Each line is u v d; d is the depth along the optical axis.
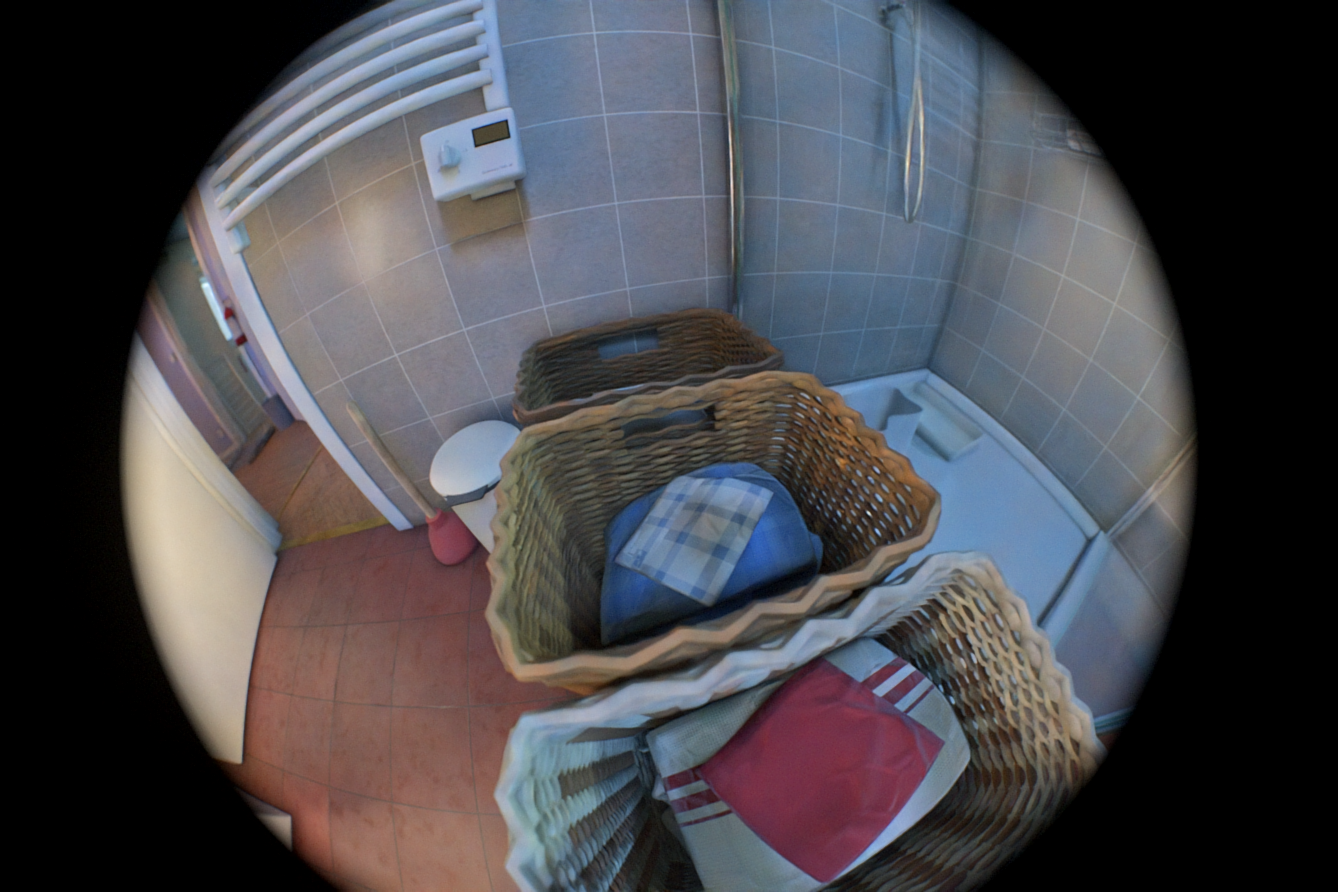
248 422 1.611
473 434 0.519
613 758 0.271
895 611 0.232
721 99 0.319
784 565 0.285
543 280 0.470
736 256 0.500
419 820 0.240
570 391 0.603
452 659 0.484
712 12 0.200
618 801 0.216
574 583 0.414
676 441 0.393
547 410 0.347
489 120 0.227
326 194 0.237
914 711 0.164
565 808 0.131
